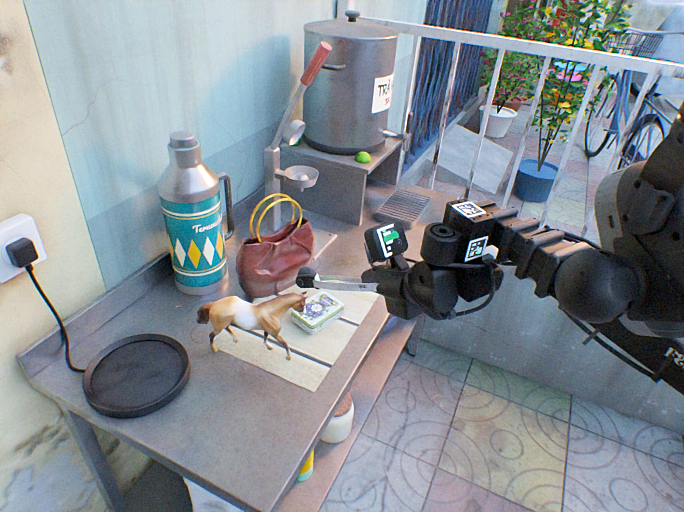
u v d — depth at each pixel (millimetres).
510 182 1547
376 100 1222
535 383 1841
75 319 871
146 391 797
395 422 1652
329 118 1232
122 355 859
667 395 1627
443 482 1478
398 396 1747
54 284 854
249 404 809
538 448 1600
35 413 899
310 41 1166
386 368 1571
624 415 1737
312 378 864
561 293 298
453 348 1958
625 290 280
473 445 1595
